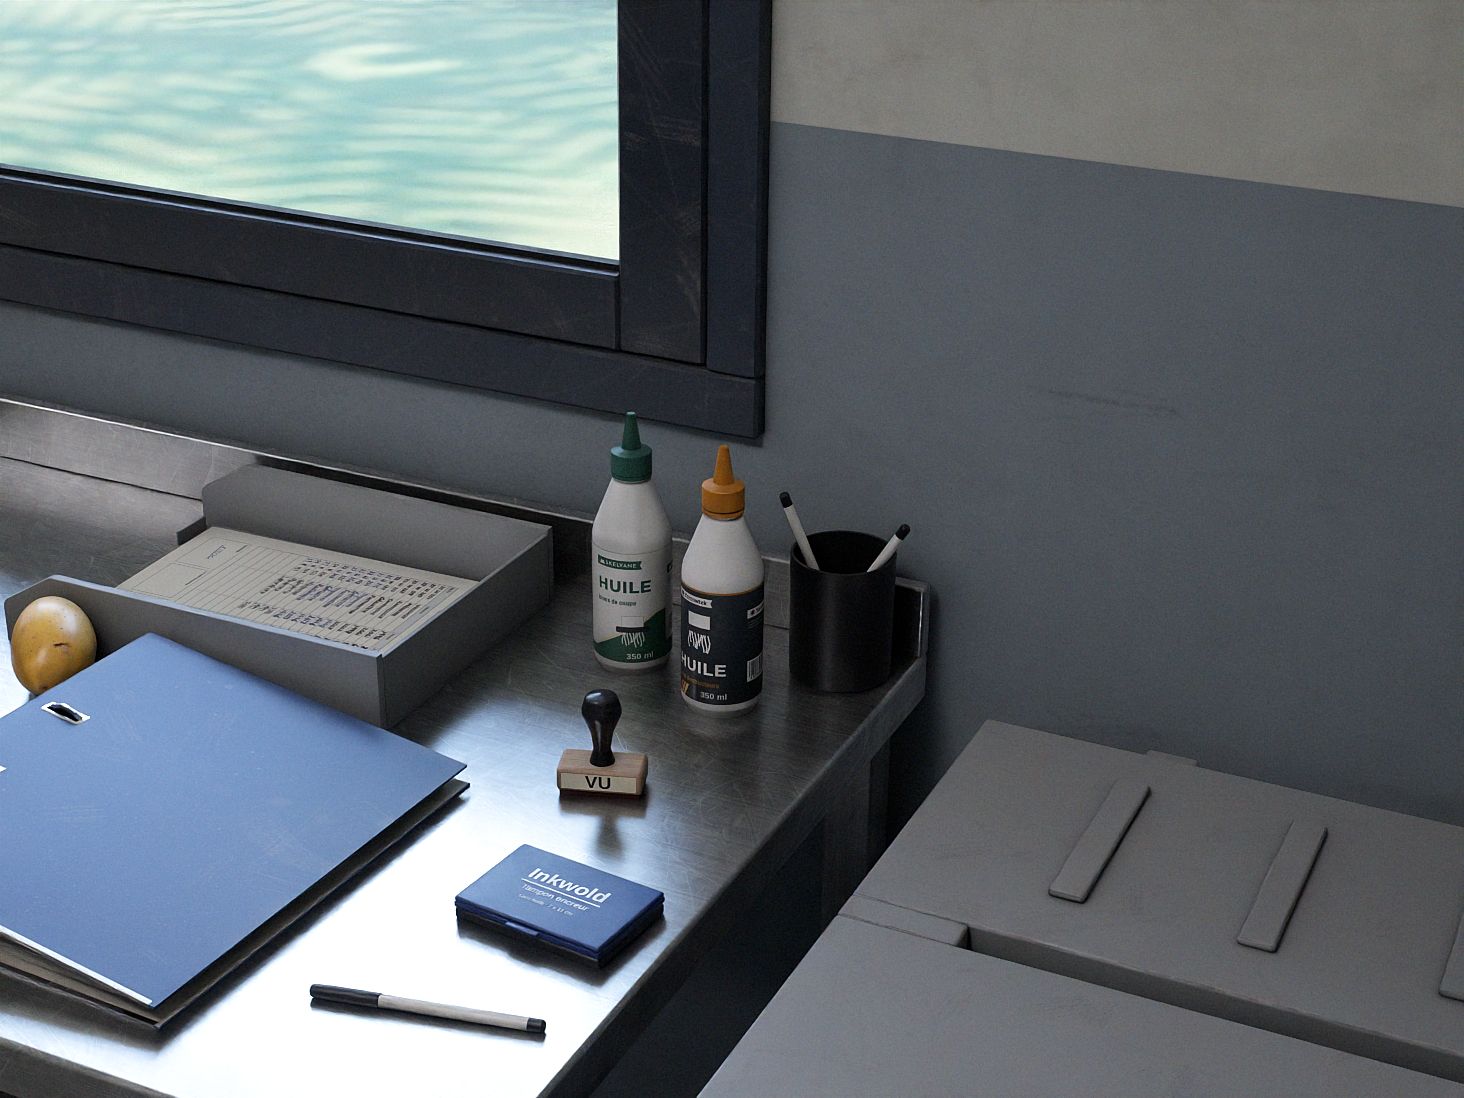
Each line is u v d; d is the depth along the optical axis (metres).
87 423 2.051
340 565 1.888
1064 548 1.707
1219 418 1.615
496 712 1.680
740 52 1.652
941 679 1.797
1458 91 1.462
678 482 1.835
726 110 1.674
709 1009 2.033
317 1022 1.336
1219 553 1.654
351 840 1.486
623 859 1.500
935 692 1.804
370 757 1.573
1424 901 1.433
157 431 2.020
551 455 1.879
